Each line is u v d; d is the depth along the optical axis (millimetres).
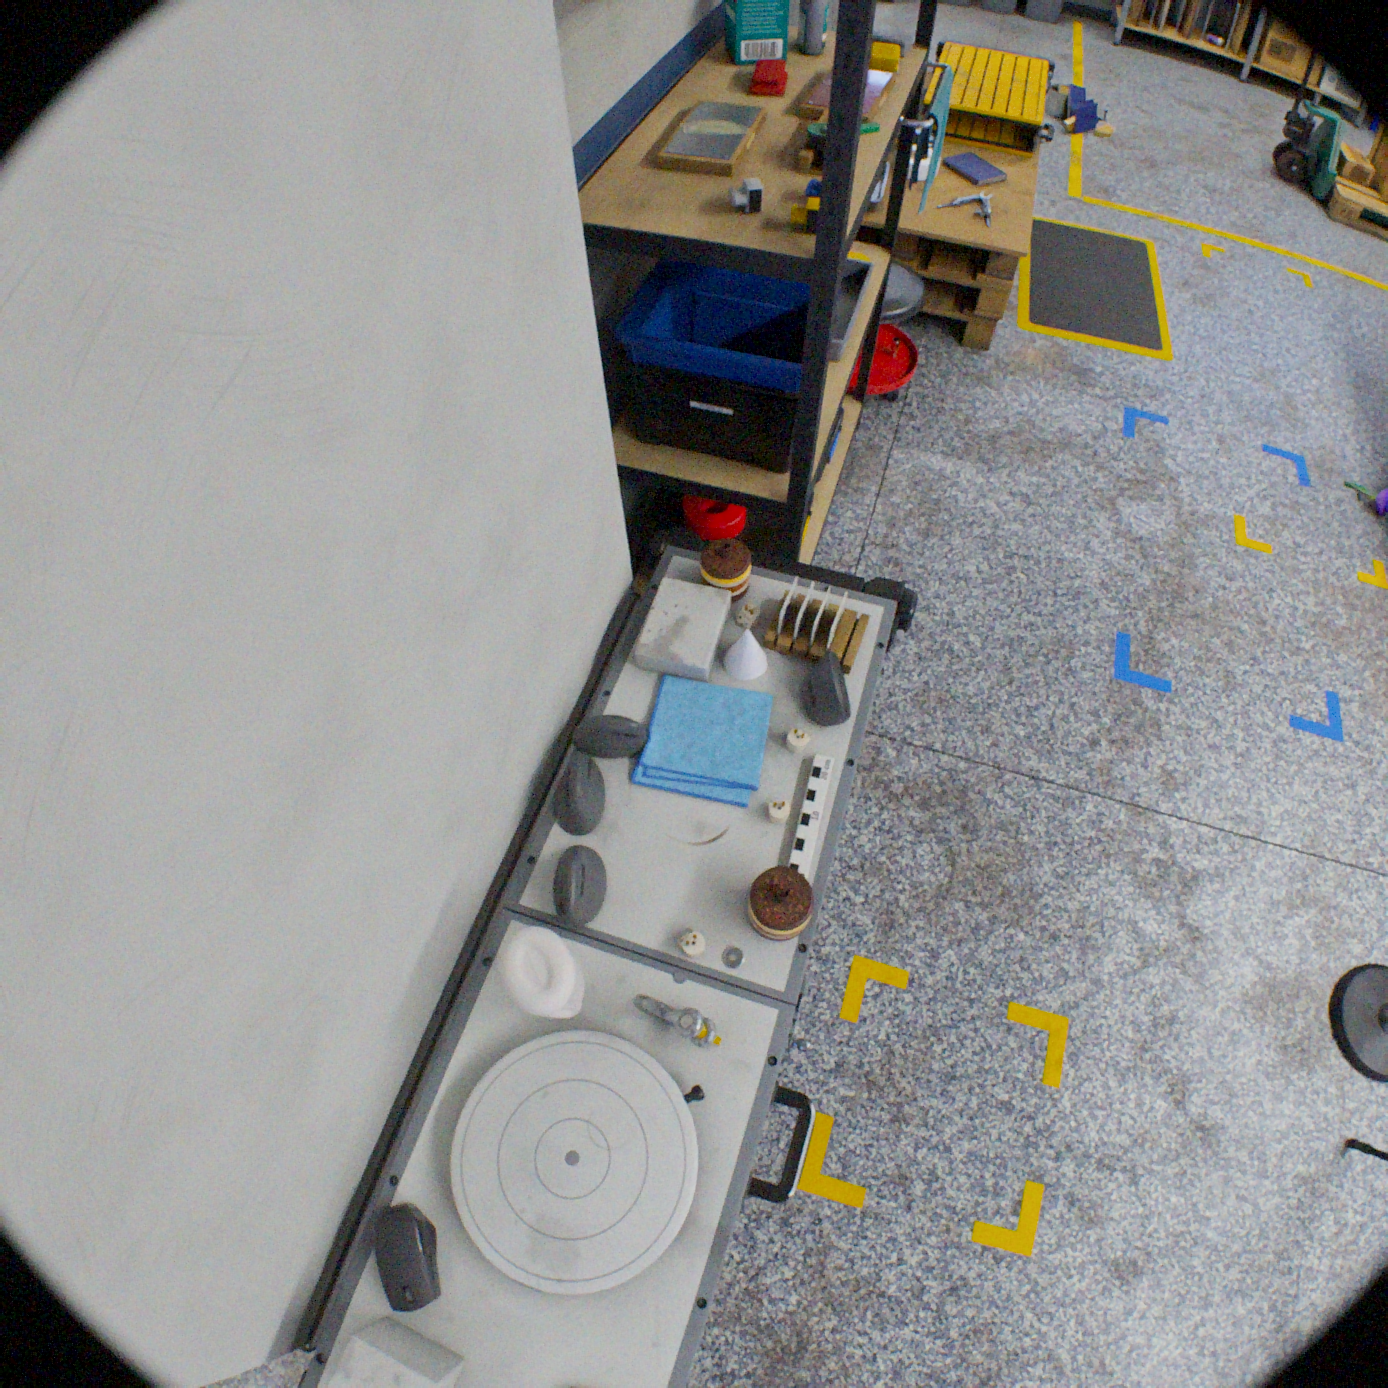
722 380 1378
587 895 1041
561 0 974
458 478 739
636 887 1078
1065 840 1790
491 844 1075
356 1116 872
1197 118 3871
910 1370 1276
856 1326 1318
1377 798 1825
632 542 2023
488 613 878
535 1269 820
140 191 345
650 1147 887
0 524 331
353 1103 857
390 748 752
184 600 461
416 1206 877
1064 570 2190
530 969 839
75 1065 448
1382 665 2026
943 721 1950
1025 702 1975
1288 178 3504
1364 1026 1521
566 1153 883
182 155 360
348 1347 715
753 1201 1432
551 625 1071
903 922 1701
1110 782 1862
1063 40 4428
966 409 2531
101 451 376
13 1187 397
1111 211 3234
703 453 1577
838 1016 1604
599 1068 932
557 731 1215
